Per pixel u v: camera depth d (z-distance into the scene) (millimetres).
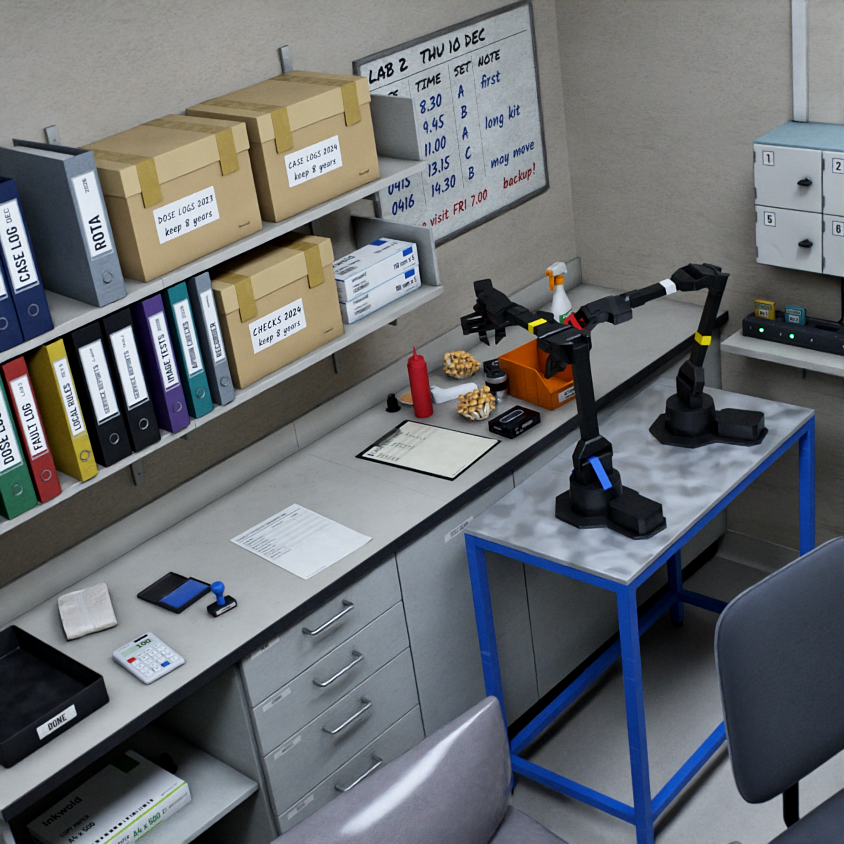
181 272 3019
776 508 4450
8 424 2777
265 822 3284
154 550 3434
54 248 2917
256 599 3178
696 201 4169
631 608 3171
